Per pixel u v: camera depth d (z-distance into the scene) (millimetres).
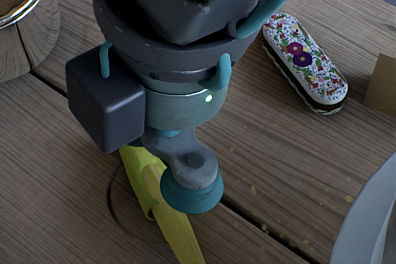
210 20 301
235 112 533
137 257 483
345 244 394
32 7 505
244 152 518
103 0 323
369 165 512
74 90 357
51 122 531
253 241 487
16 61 527
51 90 544
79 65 350
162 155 419
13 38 510
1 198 503
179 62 319
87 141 523
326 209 497
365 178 508
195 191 417
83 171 512
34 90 544
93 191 505
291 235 489
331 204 499
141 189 483
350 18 572
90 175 511
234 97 539
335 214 495
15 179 510
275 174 510
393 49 558
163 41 320
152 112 367
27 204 501
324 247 485
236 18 310
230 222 493
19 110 536
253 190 503
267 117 531
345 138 522
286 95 539
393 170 414
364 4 578
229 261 481
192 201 425
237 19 310
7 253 485
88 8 579
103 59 337
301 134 524
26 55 529
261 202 500
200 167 412
